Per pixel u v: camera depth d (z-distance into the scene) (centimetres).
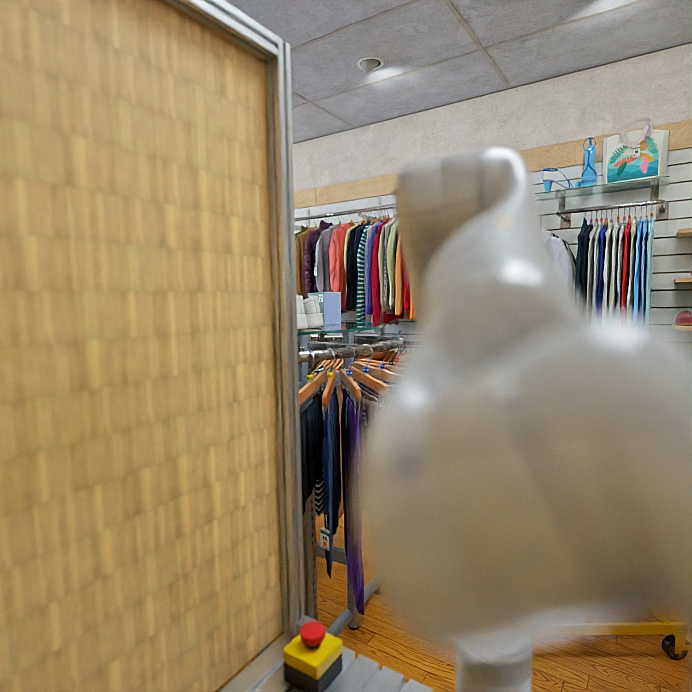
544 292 17.4
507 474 10.5
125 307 57.8
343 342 185.7
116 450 57.6
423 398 16.2
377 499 12.6
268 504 80.9
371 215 372.5
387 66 276.5
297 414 81.8
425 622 11.7
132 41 57.2
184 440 65.9
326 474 114.7
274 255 78.5
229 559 73.8
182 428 65.5
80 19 52.1
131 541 59.7
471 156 37.0
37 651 50.9
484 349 17.8
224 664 73.8
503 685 55.0
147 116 59.3
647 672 171.7
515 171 33.7
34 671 50.8
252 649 78.9
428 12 225.0
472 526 10.7
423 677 171.1
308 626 75.1
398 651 183.9
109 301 56.1
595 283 240.2
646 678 169.0
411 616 11.8
